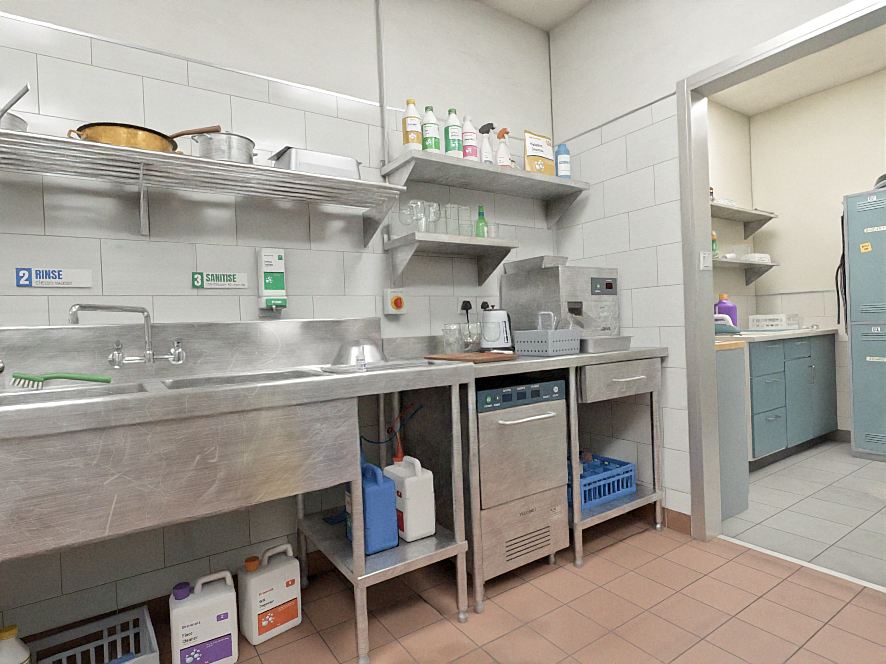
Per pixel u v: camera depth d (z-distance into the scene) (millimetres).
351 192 1962
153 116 1790
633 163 2496
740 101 4018
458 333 2308
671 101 2316
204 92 1886
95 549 1676
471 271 2589
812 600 1762
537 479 1959
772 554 2107
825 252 3907
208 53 1901
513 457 1891
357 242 2230
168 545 1797
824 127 3881
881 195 3257
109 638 1517
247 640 1663
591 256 2738
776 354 3293
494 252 2485
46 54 1622
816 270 3962
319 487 1388
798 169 4039
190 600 1496
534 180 2466
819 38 1847
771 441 3234
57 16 1645
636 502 2273
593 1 2668
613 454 2667
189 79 1858
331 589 1969
